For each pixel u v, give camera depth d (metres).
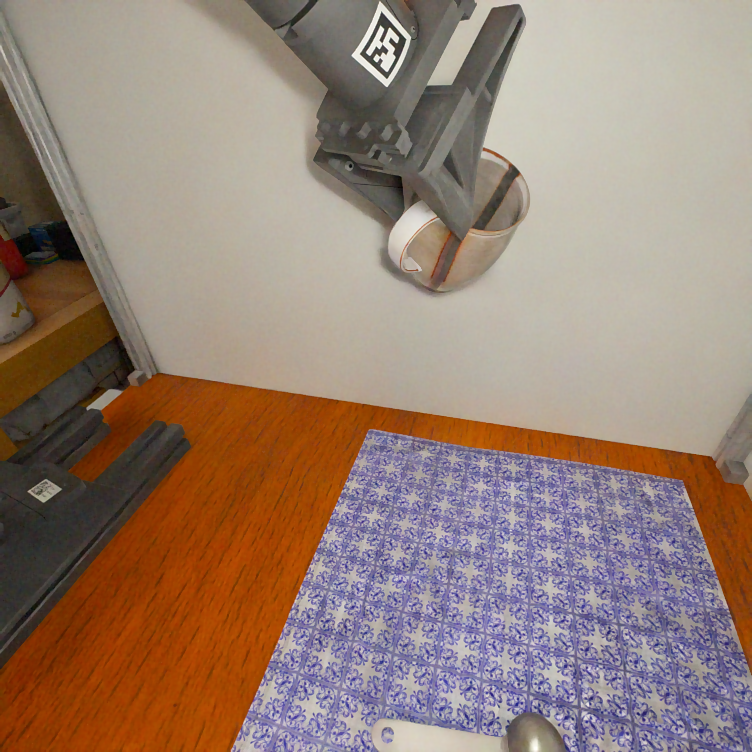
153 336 0.642
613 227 0.390
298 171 0.438
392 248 0.316
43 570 0.371
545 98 0.349
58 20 0.416
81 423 0.535
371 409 0.595
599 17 0.312
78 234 0.543
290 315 0.549
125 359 1.976
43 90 0.462
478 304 0.470
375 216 0.444
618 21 0.311
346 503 0.469
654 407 0.485
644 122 0.340
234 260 0.523
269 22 0.204
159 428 0.523
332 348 0.562
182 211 0.503
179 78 0.417
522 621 0.363
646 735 0.300
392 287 0.486
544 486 0.476
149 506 0.477
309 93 0.393
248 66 0.394
